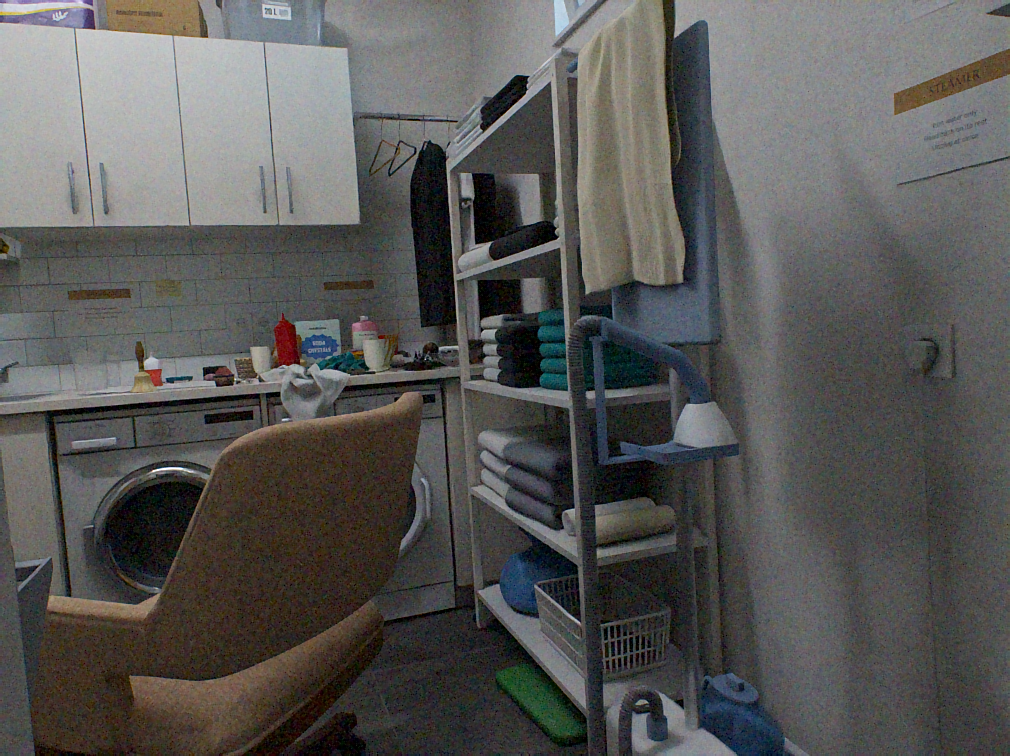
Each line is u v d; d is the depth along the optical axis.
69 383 2.678
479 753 1.725
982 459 1.074
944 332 1.105
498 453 2.146
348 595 1.220
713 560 1.703
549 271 2.217
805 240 1.376
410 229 3.100
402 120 2.768
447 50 3.121
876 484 1.264
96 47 2.381
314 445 1.066
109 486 2.214
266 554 1.042
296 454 1.043
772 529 1.534
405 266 3.091
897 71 1.157
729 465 1.657
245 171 2.555
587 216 1.385
